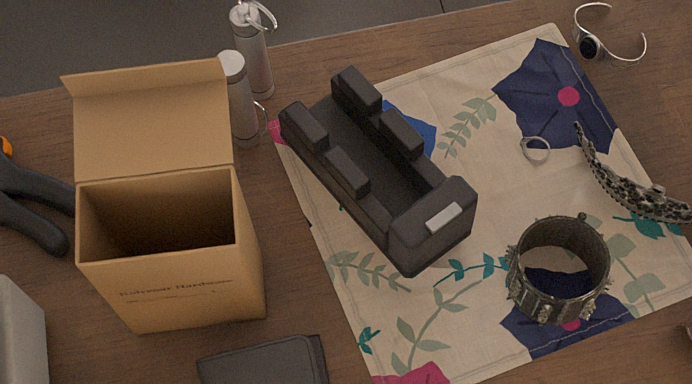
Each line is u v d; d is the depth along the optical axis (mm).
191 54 1823
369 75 705
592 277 625
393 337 615
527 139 670
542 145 673
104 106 542
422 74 703
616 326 613
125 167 528
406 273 623
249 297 581
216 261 521
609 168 613
